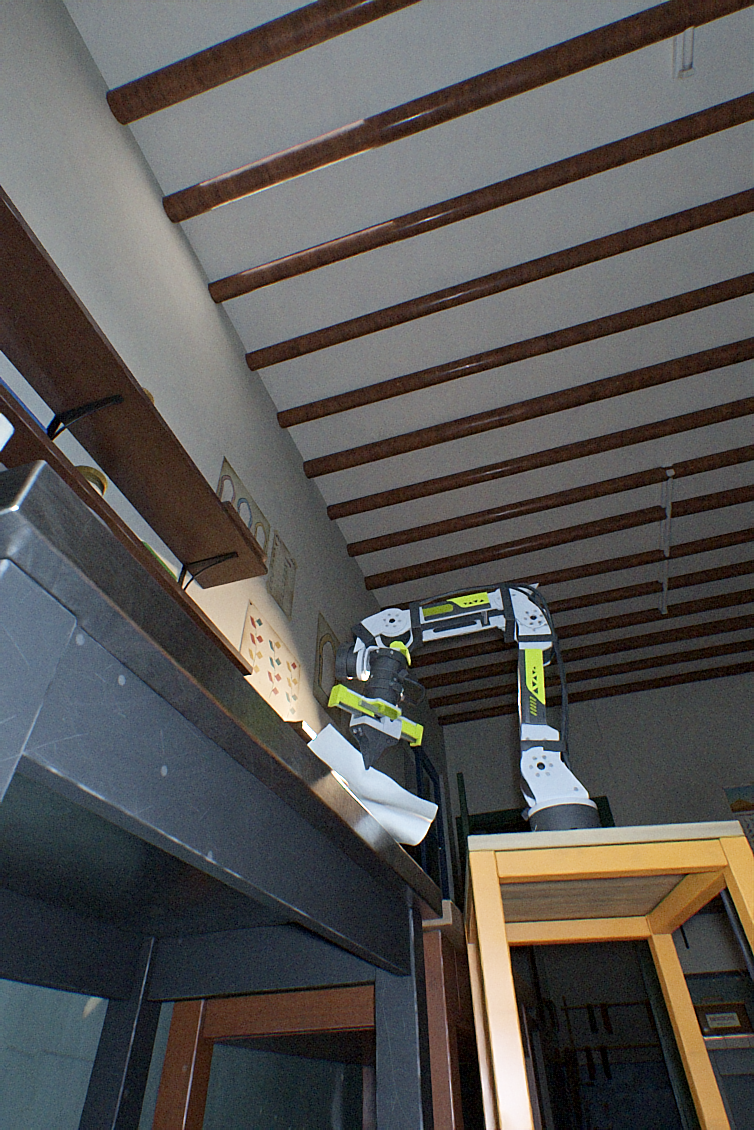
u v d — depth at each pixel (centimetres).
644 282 228.8
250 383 240.6
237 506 201.0
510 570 348.4
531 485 301.6
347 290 228.3
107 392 121.3
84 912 91.9
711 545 327.4
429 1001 102.0
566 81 183.5
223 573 162.1
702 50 178.9
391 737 95.6
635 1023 765.9
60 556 34.7
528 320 238.7
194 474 137.2
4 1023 85.3
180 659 43.5
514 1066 51.0
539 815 79.5
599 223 213.2
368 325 231.2
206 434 191.4
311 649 237.6
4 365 114.5
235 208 206.9
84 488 98.4
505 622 102.3
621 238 210.7
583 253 213.8
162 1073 107.1
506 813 424.9
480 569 347.1
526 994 174.7
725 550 340.6
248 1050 138.5
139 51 176.0
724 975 332.7
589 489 297.9
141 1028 96.9
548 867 61.6
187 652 44.6
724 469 297.1
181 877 80.2
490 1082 74.9
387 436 277.7
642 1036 755.7
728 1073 271.1
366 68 180.1
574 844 62.8
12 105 135.2
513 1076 50.6
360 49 176.9
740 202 203.0
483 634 394.3
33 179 136.3
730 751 407.8
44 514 33.9
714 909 345.1
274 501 235.9
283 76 181.0
